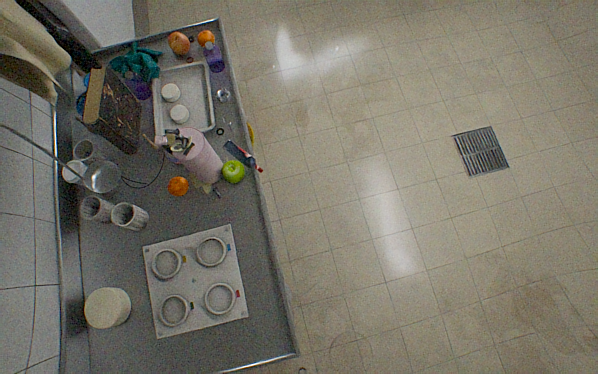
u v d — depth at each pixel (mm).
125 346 1000
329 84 2177
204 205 1121
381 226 1914
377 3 2361
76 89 1259
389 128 2083
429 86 2162
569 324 1749
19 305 830
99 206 1116
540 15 2314
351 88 2166
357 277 1838
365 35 2280
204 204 1122
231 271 1047
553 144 2039
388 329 1760
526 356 1705
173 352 995
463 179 1984
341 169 2013
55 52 818
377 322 1772
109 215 1078
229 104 1226
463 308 1781
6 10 749
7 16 743
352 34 2284
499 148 2038
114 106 1027
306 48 2257
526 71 2192
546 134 2059
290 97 2155
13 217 868
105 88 975
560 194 1948
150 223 1107
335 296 1812
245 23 2324
